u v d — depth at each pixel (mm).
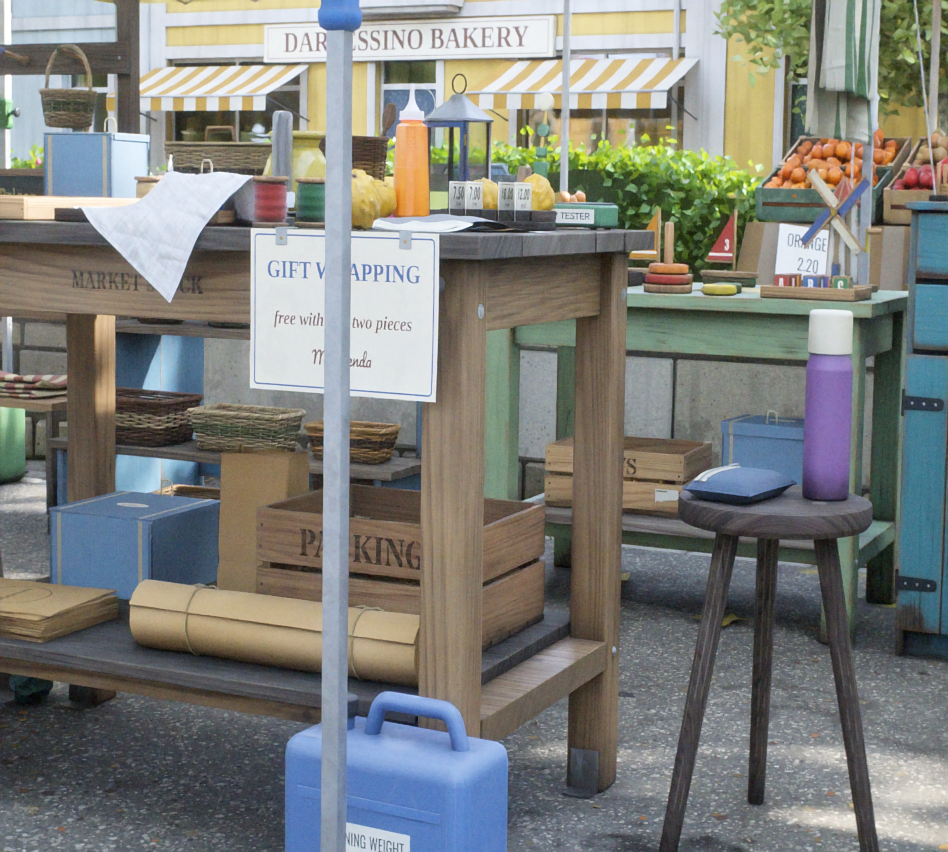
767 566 2844
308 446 6077
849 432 2728
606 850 2743
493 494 4376
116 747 3199
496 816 2342
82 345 3399
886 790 3051
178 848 2715
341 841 2243
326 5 2141
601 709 2995
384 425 4655
